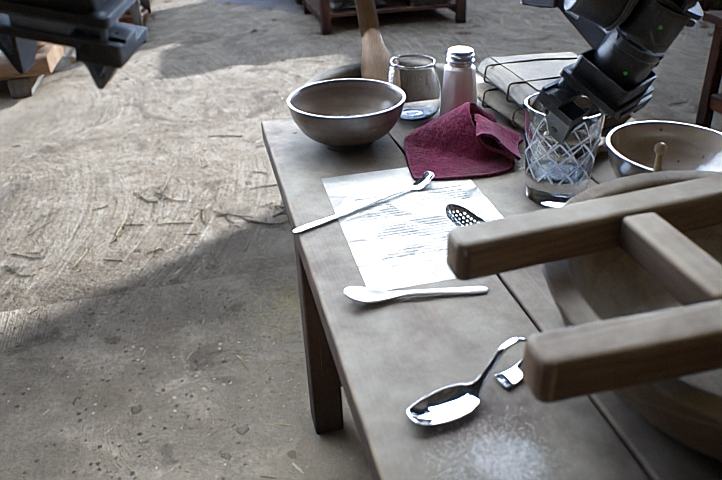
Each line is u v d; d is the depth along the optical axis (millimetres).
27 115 2892
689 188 479
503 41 3654
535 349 335
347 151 894
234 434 1245
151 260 1796
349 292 597
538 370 330
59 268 1776
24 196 2174
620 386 341
